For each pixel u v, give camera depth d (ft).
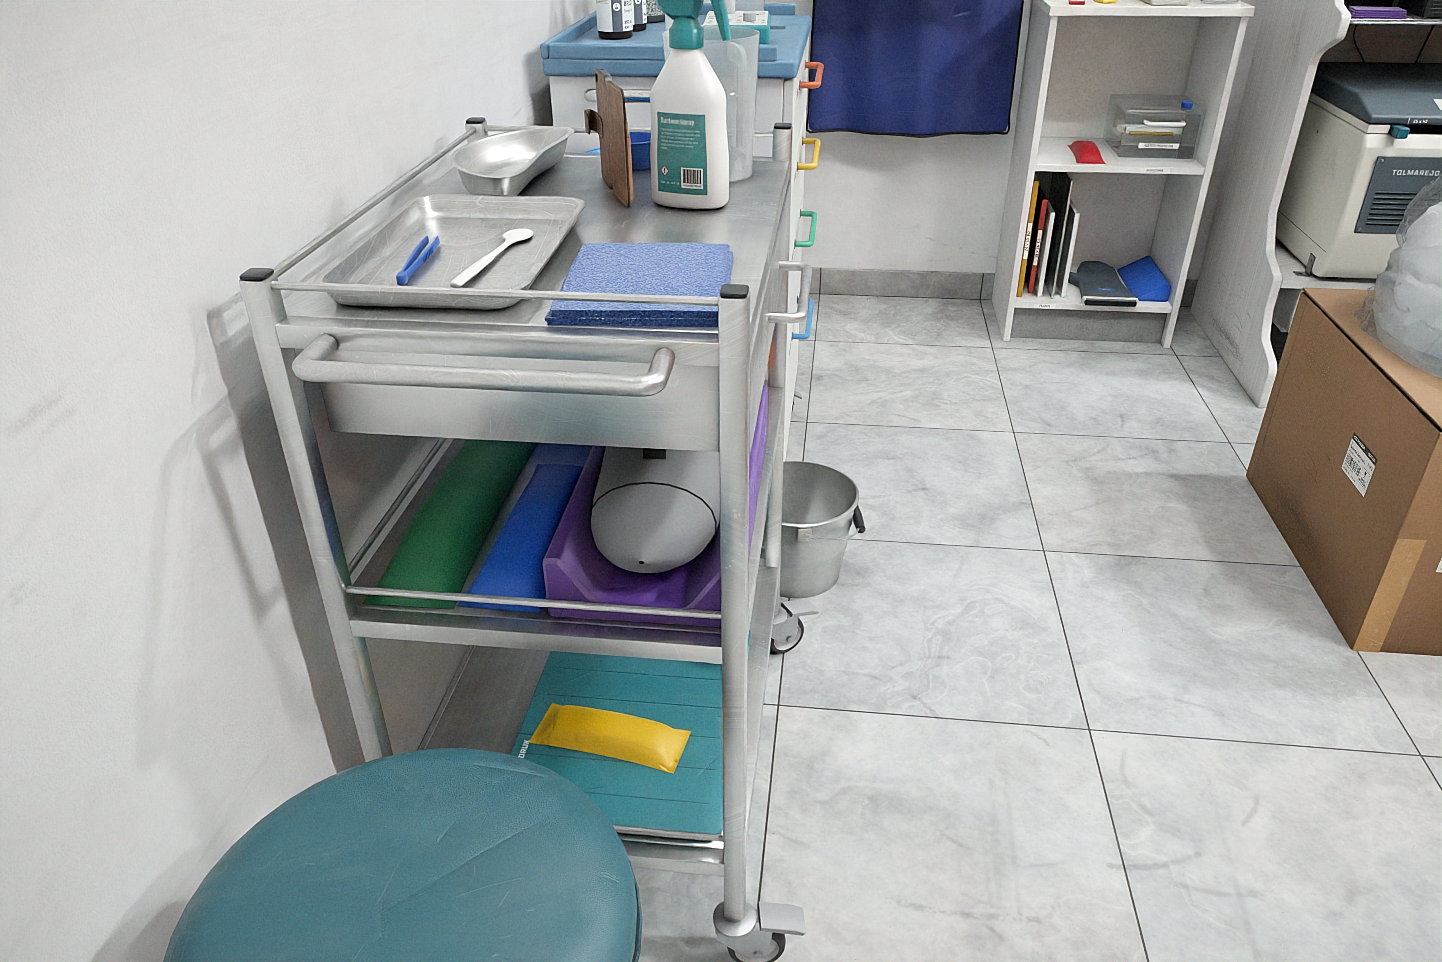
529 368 3.074
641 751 4.350
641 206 3.923
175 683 2.946
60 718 2.505
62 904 2.547
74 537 2.518
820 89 9.479
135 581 2.750
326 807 2.748
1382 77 8.241
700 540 3.490
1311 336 6.684
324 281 3.091
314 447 3.233
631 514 3.443
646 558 3.404
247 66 3.129
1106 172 8.840
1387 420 5.712
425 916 2.460
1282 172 8.348
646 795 4.214
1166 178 9.756
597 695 4.707
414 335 2.935
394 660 4.456
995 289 10.375
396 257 3.448
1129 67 9.308
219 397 3.080
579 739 4.417
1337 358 6.321
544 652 5.028
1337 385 6.302
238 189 3.118
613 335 2.886
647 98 5.557
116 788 2.721
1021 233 9.182
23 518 2.355
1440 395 5.502
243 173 3.139
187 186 2.876
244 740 3.319
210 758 3.137
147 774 2.845
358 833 2.666
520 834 2.663
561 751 4.421
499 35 5.336
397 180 4.219
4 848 2.353
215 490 3.086
